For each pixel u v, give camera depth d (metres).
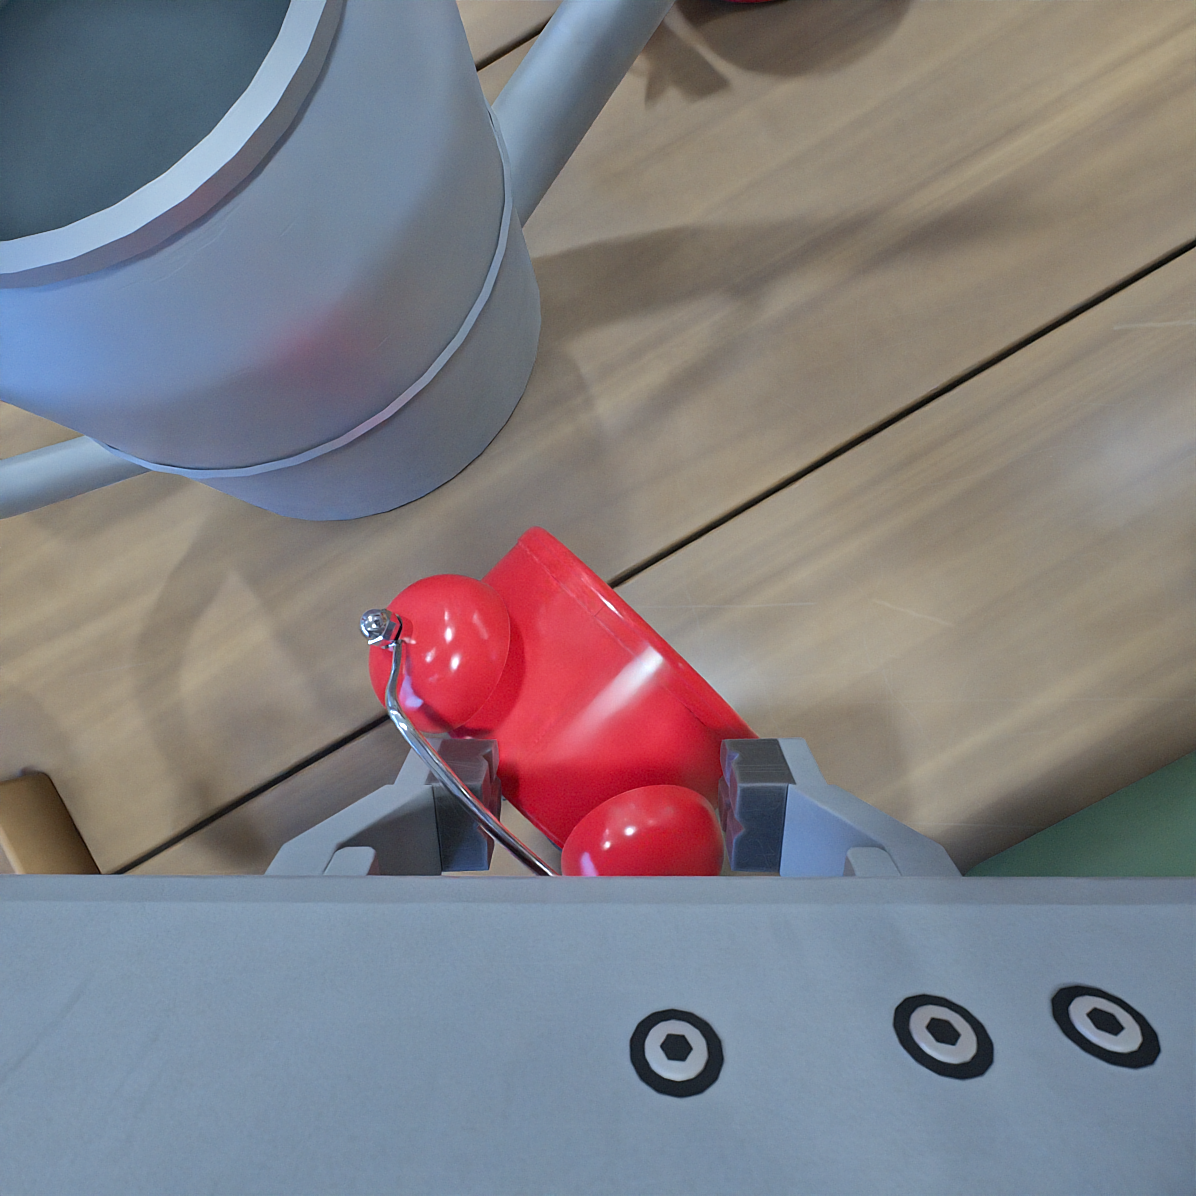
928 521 0.223
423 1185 0.054
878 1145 0.056
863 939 0.075
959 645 0.221
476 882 0.084
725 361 0.228
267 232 0.112
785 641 0.223
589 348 0.230
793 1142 0.057
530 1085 0.061
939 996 0.068
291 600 0.231
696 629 0.225
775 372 0.227
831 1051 0.064
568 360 0.230
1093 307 0.224
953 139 0.227
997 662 0.220
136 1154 0.056
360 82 0.111
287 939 0.076
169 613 0.232
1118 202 0.224
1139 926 0.076
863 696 0.222
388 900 0.081
